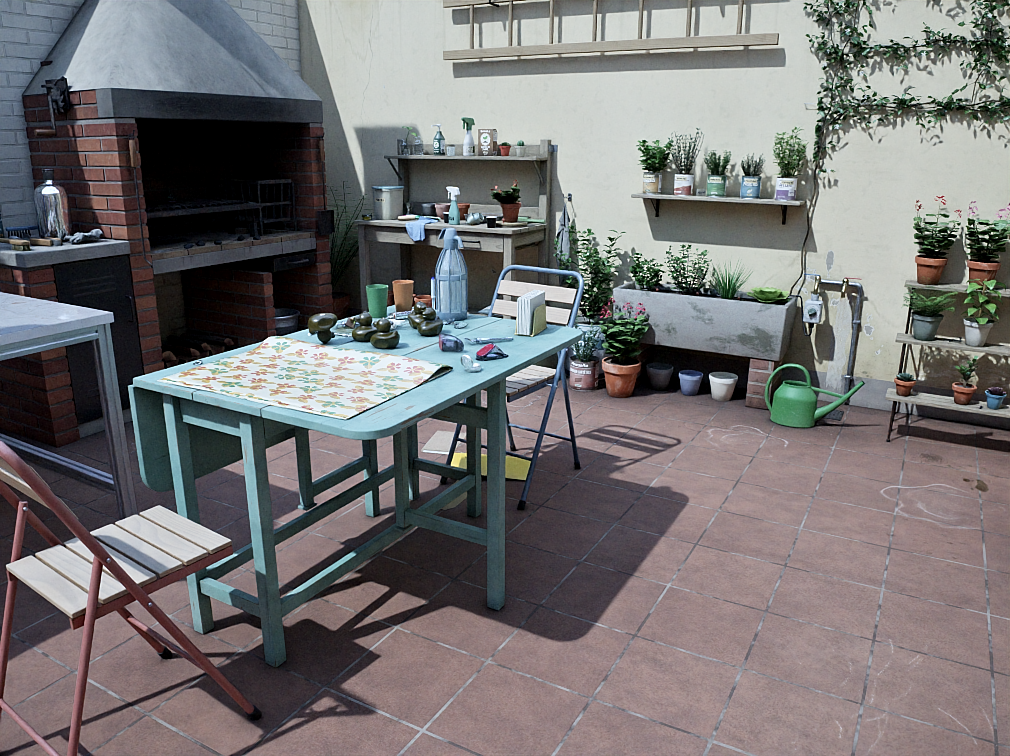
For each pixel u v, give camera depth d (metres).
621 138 4.352
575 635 2.141
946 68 3.497
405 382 1.898
